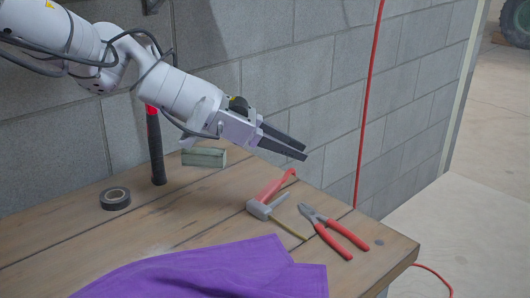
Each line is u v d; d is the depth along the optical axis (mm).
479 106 3502
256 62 1253
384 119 1888
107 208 914
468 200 2403
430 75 2038
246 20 1173
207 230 868
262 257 801
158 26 1003
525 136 3067
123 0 926
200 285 700
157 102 691
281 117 1416
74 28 546
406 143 2124
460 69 2246
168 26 1020
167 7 1001
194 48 1092
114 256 802
